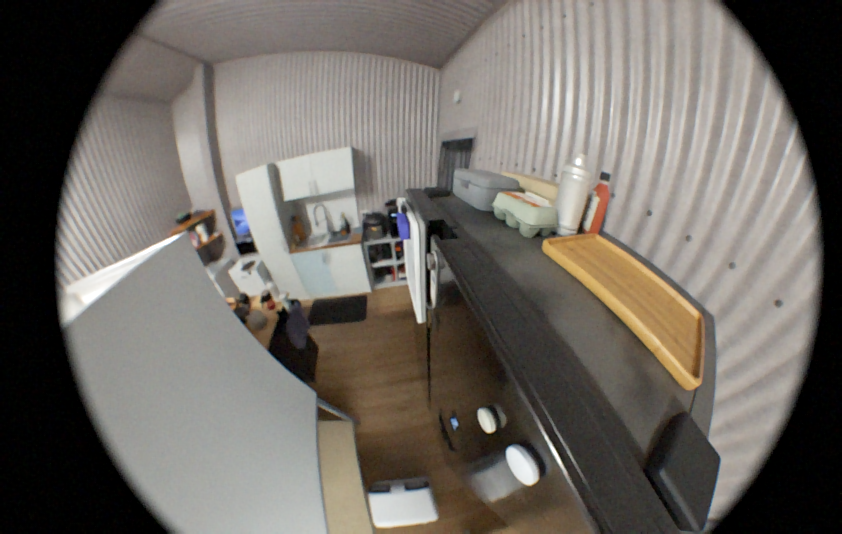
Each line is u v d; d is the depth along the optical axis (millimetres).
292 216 1999
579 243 350
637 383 93
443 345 330
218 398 161
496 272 229
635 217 377
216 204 1311
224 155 1163
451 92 1509
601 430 63
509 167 989
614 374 112
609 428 61
